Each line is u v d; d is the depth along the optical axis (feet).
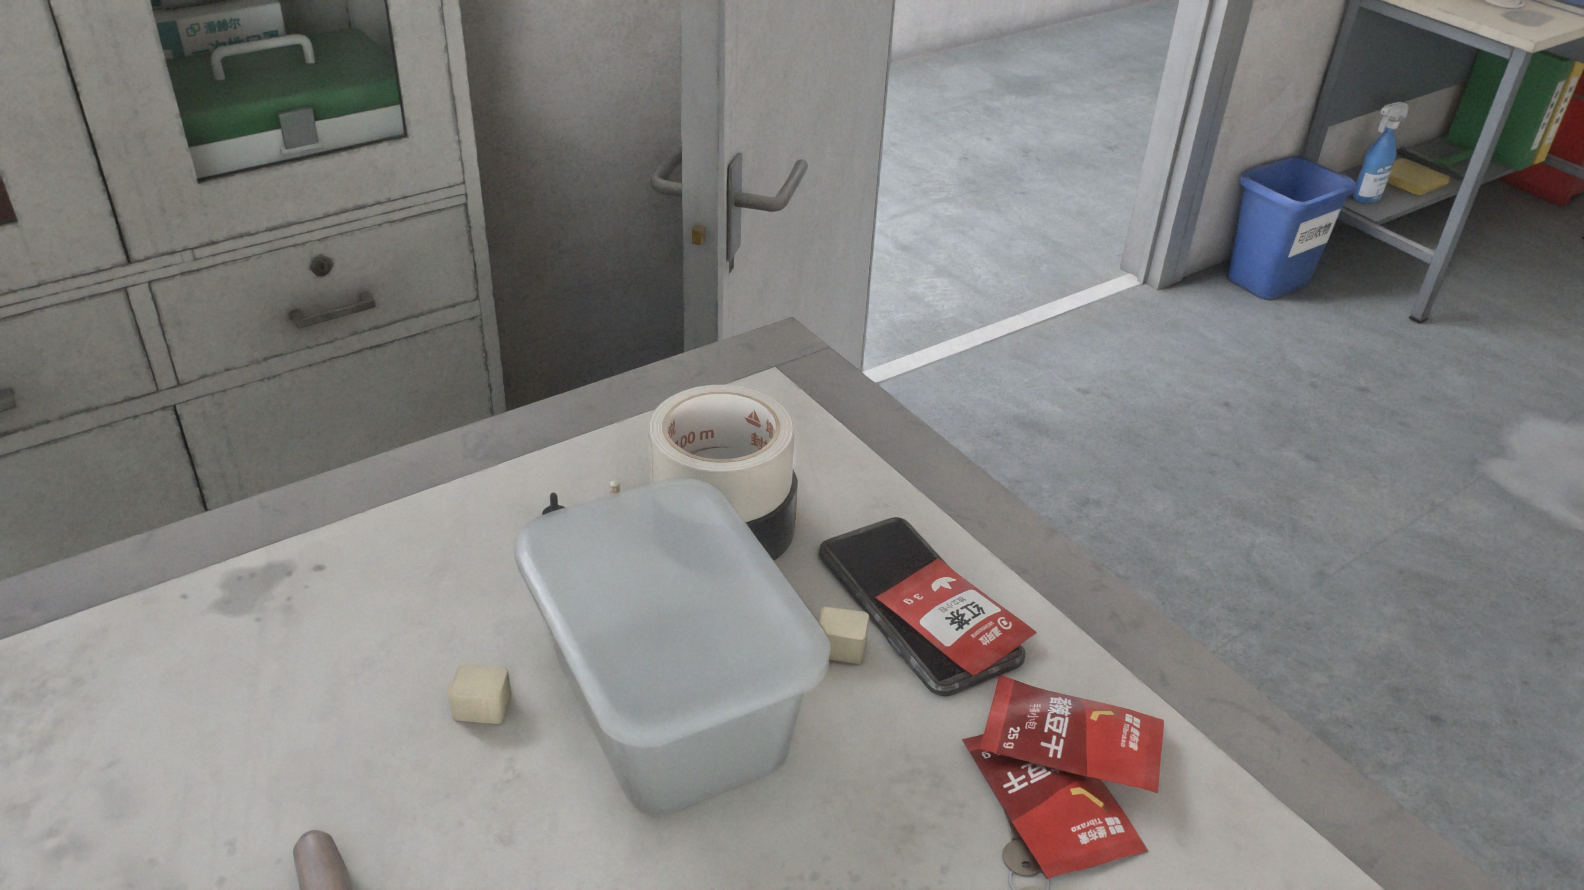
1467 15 9.854
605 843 2.415
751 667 2.777
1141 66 15.464
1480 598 8.324
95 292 4.794
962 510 3.215
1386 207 11.367
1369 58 11.082
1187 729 2.687
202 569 2.951
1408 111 12.200
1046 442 9.470
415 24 4.955
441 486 3.215
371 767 2.532
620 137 7.333
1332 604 8.227
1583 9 9.919
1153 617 2.942
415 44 4.997
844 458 3.366
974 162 13.184
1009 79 14.983
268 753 2.550
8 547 5.127
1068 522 8.766
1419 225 12.447
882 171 12.939
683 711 2.674
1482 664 7.860
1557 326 11.051
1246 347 10.599
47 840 2.375
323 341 5.444
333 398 5.618
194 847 2.376
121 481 5.254
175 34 5.286
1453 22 9.889
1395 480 9.269
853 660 2.784
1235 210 11.390
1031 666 2.811
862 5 6.806
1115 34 16.298
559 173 7.228
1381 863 2.443
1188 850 2.452
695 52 4.545
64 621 2.808
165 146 4.666
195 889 2.308
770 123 5.422
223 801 2.457
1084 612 2.946
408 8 4.907
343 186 5.133
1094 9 16.805
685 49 4.548
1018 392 9.964
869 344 10.421
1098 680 2.786
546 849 2.400
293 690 2.679
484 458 3.307
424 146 5.241
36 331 4.749
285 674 2.713
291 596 2.894
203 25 5.332
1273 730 2.691
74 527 5.243
